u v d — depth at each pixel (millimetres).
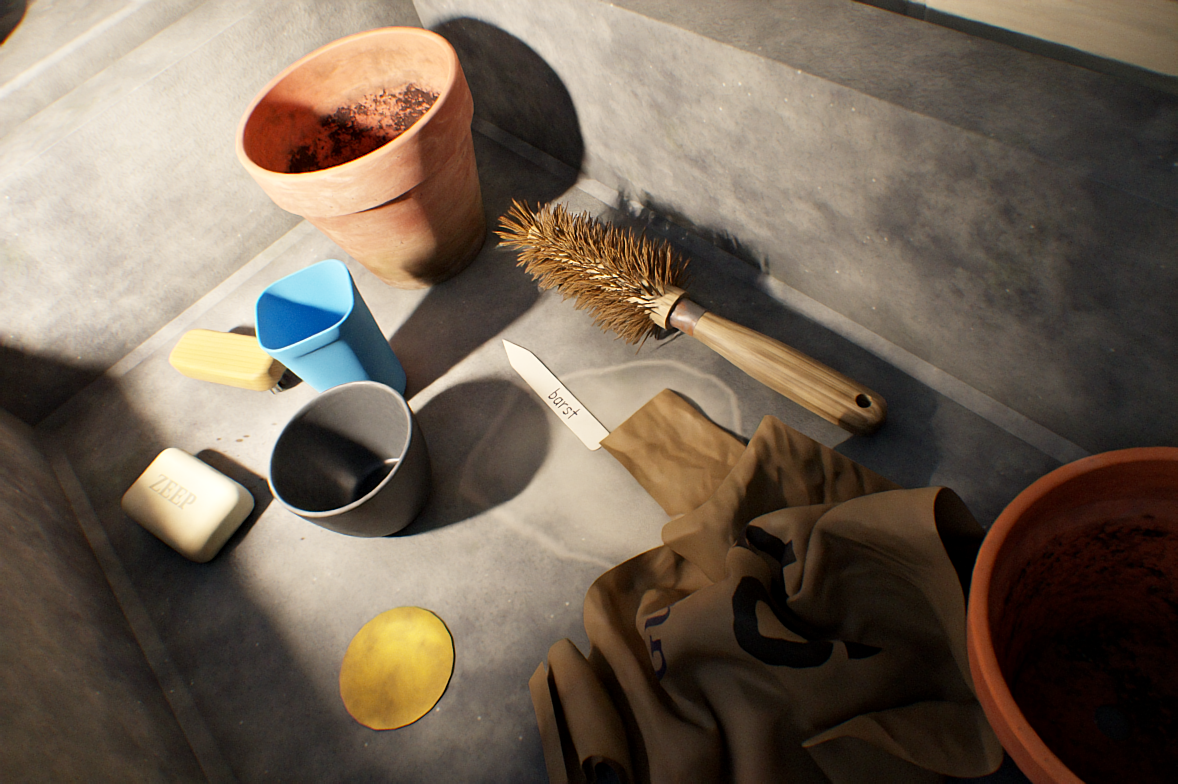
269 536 532
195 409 618
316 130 615
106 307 638
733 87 447
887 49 395
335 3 640
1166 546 324
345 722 446
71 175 579
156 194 622
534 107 641
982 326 422
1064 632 373
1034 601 345
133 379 657
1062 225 345
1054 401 418
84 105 584
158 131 602
